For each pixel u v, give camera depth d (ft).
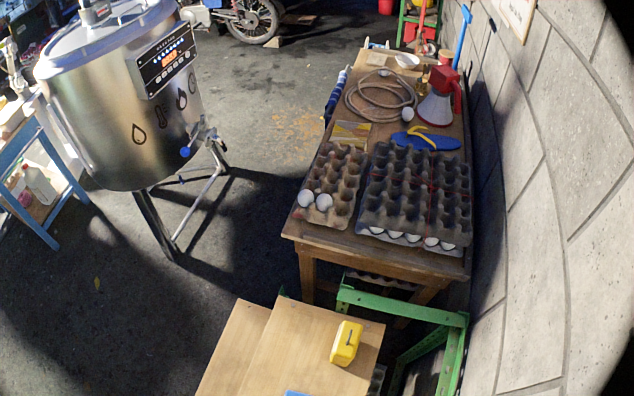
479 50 3.477
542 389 0.909
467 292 2.444
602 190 0.892
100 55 2.432
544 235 1.385
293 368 2.540
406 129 3.505
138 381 3.640
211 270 4.763
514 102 2.155
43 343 3.818
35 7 12.007
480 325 1.923
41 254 4.934
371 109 3.738
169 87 3.261
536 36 1.666
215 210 5.454
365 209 2.530
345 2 11.694
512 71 2.226
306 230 2.677
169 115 3.443
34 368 3.493
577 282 0.950
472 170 3.003
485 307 1.949
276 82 7.778
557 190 1.345
